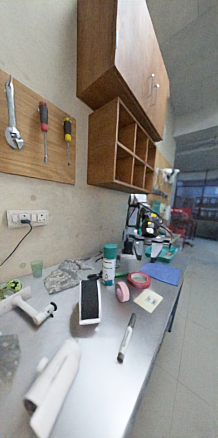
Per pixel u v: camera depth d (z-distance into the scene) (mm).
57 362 221
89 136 713
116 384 235
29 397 176
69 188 696
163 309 428
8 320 351
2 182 463
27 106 461
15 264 551
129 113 649
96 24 484
